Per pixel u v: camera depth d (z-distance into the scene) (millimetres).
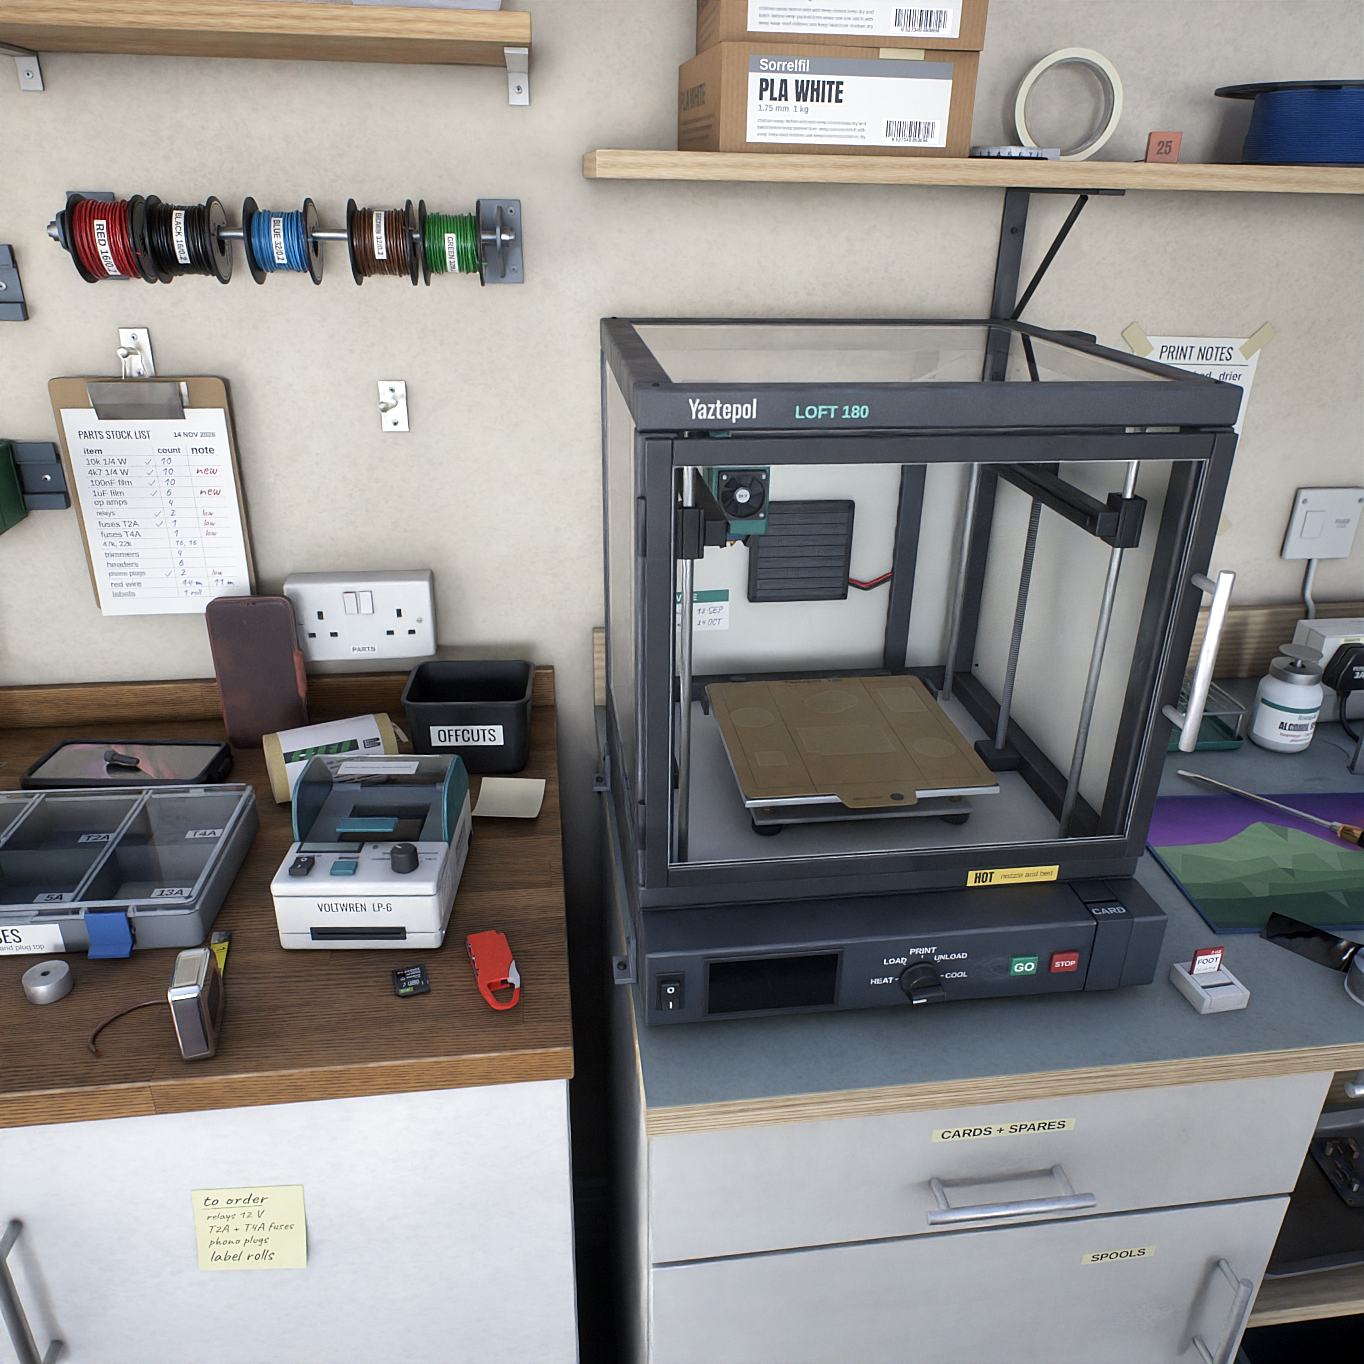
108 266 927
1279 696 1153
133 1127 744
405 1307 854
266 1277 820
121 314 1032
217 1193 778
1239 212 1137
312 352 1069
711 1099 717
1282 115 967
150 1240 788
